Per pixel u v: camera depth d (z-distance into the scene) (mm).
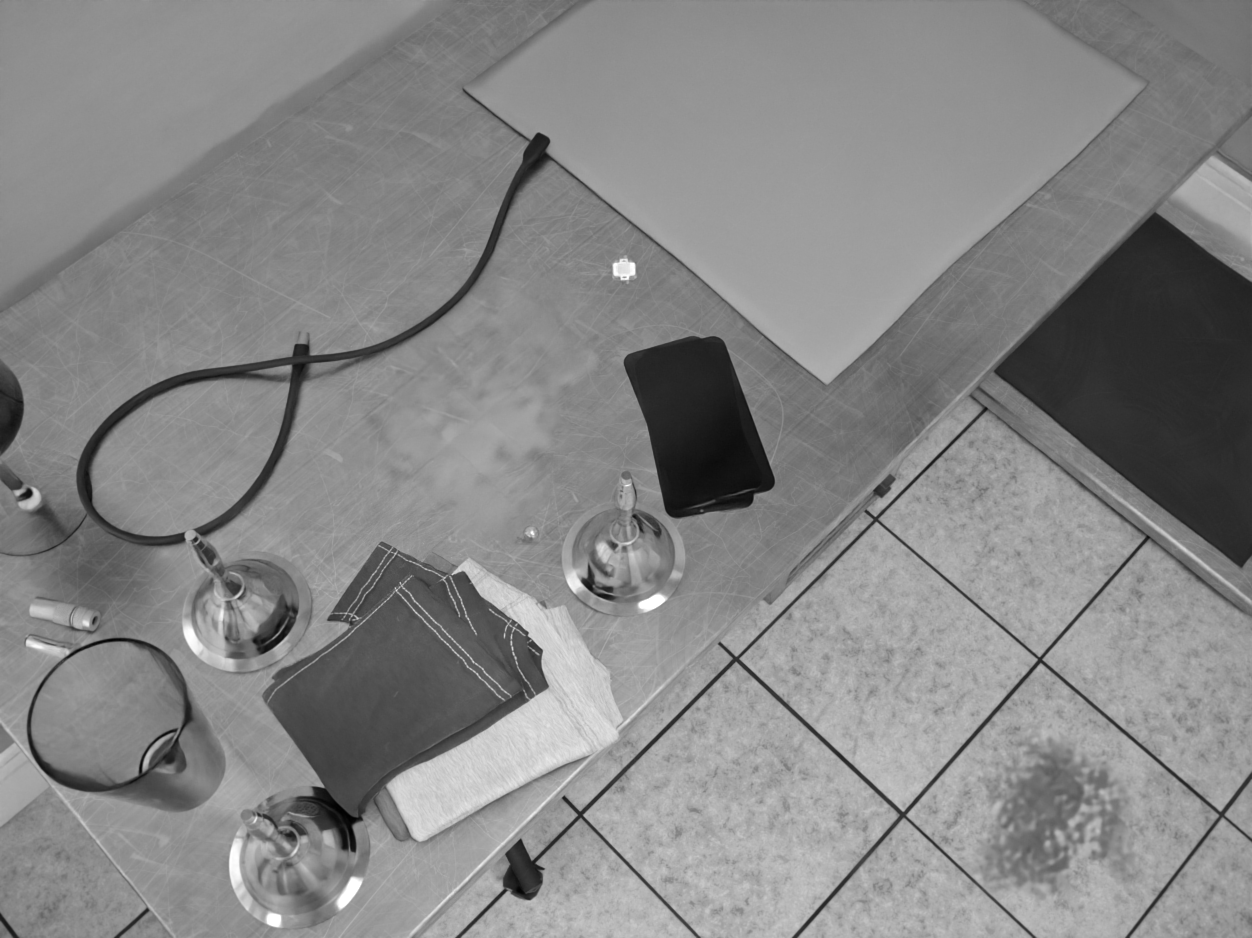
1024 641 1838
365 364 996
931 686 1805
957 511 1926
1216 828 1728
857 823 1718
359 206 1063
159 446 961
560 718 860
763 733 1769
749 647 1825
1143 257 2081
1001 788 1744
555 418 979
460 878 829
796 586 1866
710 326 1020
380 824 843
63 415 970
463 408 981
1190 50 1164
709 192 1074
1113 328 2019
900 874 1691
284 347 1001
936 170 1091
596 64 1133
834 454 972
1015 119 1118
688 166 1086
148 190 1138
